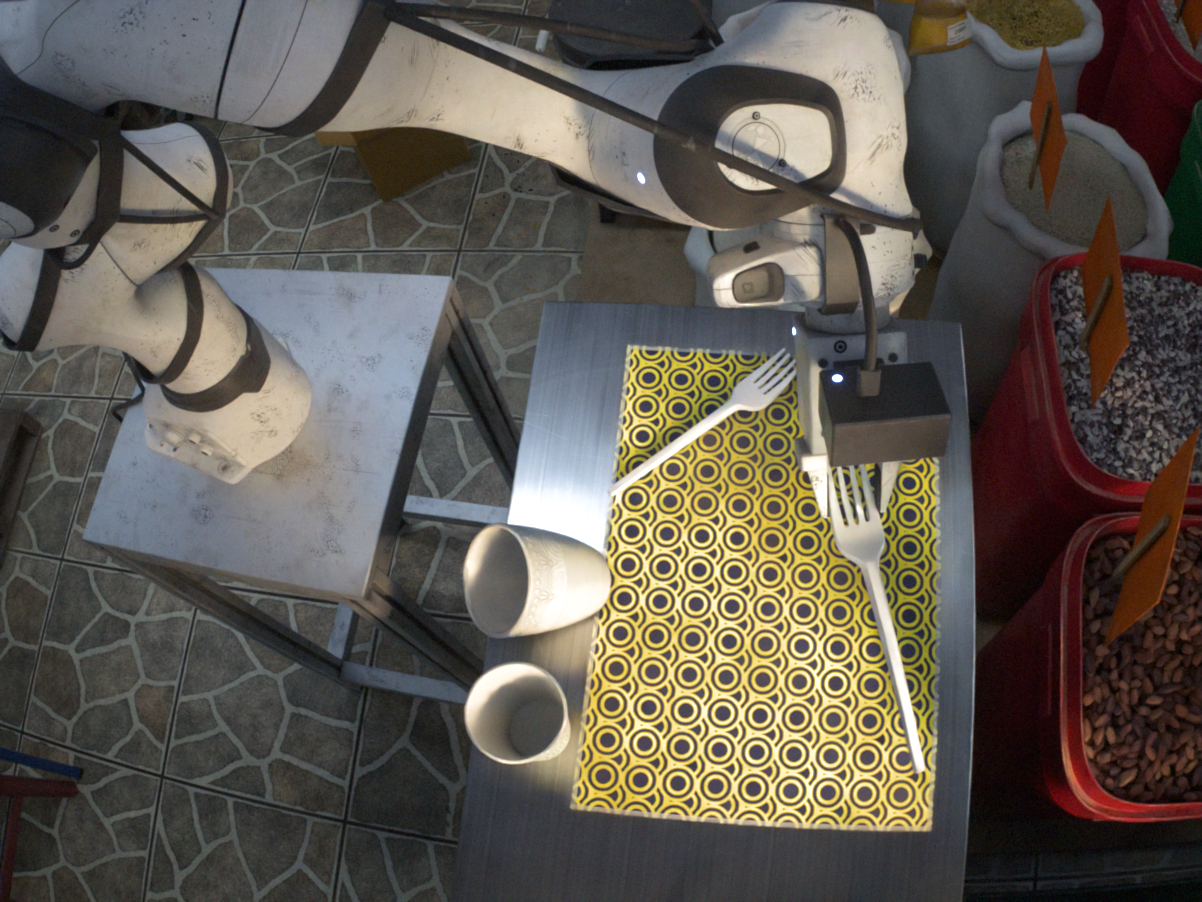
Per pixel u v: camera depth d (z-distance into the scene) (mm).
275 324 1056
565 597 730
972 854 1400
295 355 1032
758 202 458
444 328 1054
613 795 736
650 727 758
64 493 2066
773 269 522
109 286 687
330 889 1598
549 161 561
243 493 963
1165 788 809
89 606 1922
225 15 336
